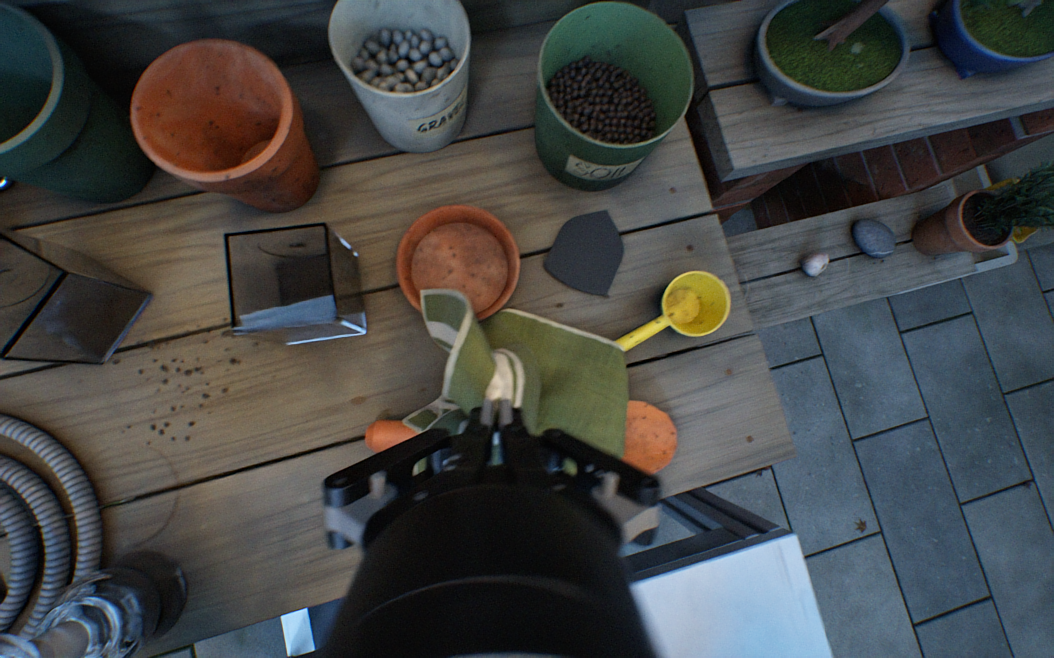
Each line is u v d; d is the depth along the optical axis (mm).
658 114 377
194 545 345
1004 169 1286
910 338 1351
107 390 353
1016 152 1249
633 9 332
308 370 368
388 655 58
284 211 378
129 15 318
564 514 92
